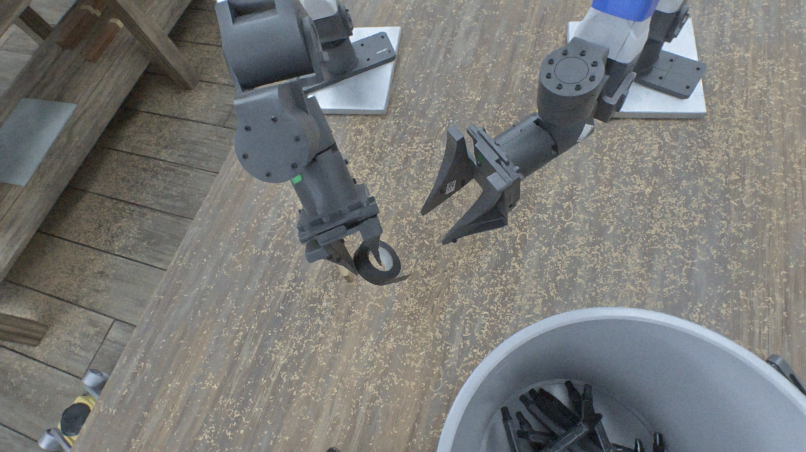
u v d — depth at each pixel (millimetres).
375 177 715
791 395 300
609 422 518
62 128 1787
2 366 1608
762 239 580
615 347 402
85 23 2002
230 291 672
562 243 621
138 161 1917
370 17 872
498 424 535
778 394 307
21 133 1813
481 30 811
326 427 569
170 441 593
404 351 594
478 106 741
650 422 502
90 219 1826
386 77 779
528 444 521
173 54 1899
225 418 594
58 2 2517
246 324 646
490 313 596
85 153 1723
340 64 765
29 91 1916
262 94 324
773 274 560
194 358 637
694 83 663
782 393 303
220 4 368
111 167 1928
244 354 627
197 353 639
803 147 623
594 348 414
